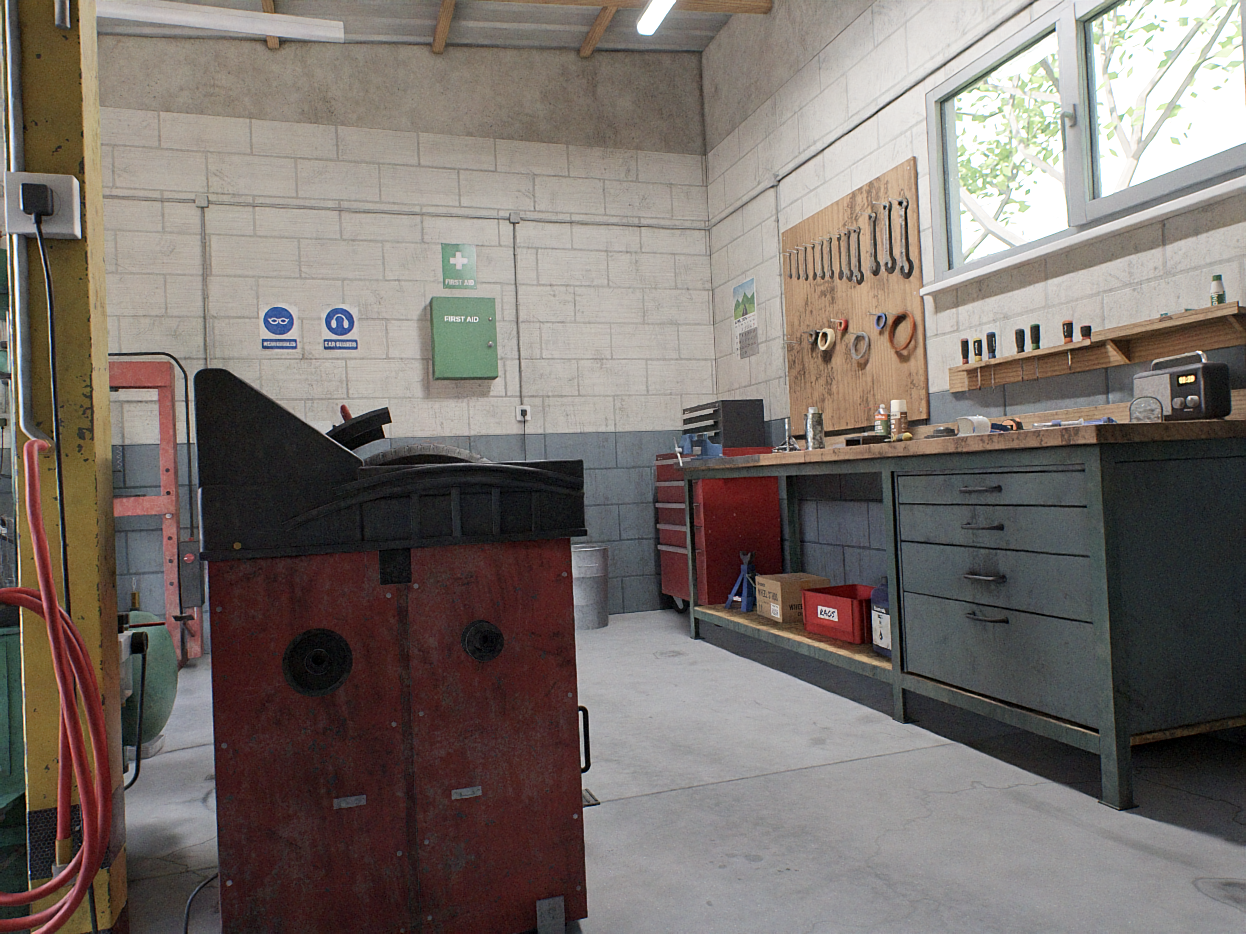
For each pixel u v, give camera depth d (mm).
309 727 1439
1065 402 2942
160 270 4593
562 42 5292
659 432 5454
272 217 4776
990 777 2262
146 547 4532
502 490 1532
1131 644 2051
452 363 4910
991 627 2399
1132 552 2060
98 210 1310
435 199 5059
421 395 5000
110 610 1287
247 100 4752
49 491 1220
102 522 1262
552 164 5288
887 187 3787
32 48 1230
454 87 5112
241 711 1408
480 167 5147
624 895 1709
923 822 1995
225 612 1405
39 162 1228
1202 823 1921
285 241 4793
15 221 1191
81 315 1239
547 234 5265
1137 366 2674
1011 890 1659
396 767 1481
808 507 4564
